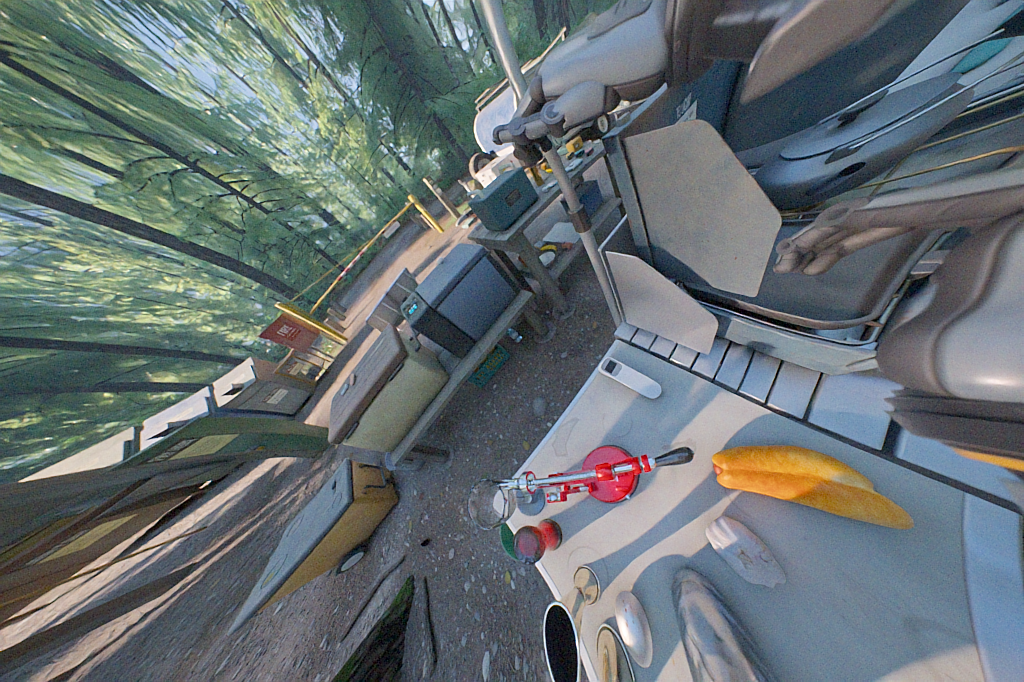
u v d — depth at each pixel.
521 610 0.837
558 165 0.273
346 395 1.129
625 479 0.344
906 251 0.272
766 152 0.580
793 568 0.238
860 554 0.232
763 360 0.354
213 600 1.873
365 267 9.660
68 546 3.157
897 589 0.223
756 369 0.354
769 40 0.080
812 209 0.403
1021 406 0.094
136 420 8.702
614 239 0.392
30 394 8.459
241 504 2.731
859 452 0.258
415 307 1.196
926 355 0.101
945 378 0.099
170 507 3.385
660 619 0.256
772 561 0.224
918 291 0.263
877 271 0.275
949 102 0.315
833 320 0.263
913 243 0.275
